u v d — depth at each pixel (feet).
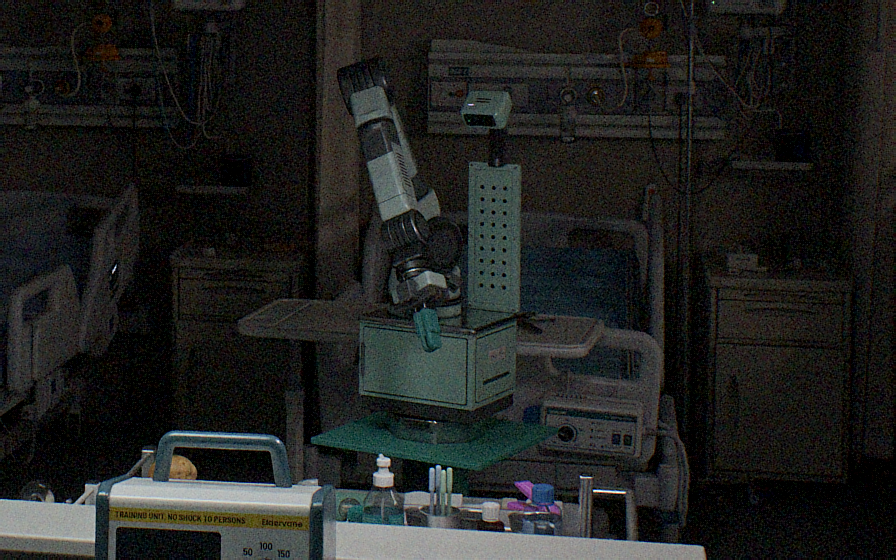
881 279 22.111
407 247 11.576
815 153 23.353
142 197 25.255
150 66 24.917
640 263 23.356
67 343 21.106
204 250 23.616
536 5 23.996
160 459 8.548
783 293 21.946
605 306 21.653
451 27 24.244
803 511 21.545
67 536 9.390
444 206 24.384
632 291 21.930
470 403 12.205
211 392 23.403
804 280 21.836
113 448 24.293
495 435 12.628
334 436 12.591
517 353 15.465
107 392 25.504
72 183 25.457
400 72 24.417
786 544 20.307
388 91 12.082
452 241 12.573
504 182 12.699
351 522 10.301
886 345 22.098
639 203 23.847
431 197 12.522
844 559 19.796
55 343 20.647
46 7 25.407
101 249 22.543
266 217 24.901
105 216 22.986
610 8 23.799
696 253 23.727
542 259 22.801
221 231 25.044
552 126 23.870
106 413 25.523
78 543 9.360
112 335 23.344
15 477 22.900
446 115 24.104
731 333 22.096
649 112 23.086
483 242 12.805
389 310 12.648
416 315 11.381
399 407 12.513
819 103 23.311
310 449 17.651
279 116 24.793
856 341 22.096
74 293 21.384
